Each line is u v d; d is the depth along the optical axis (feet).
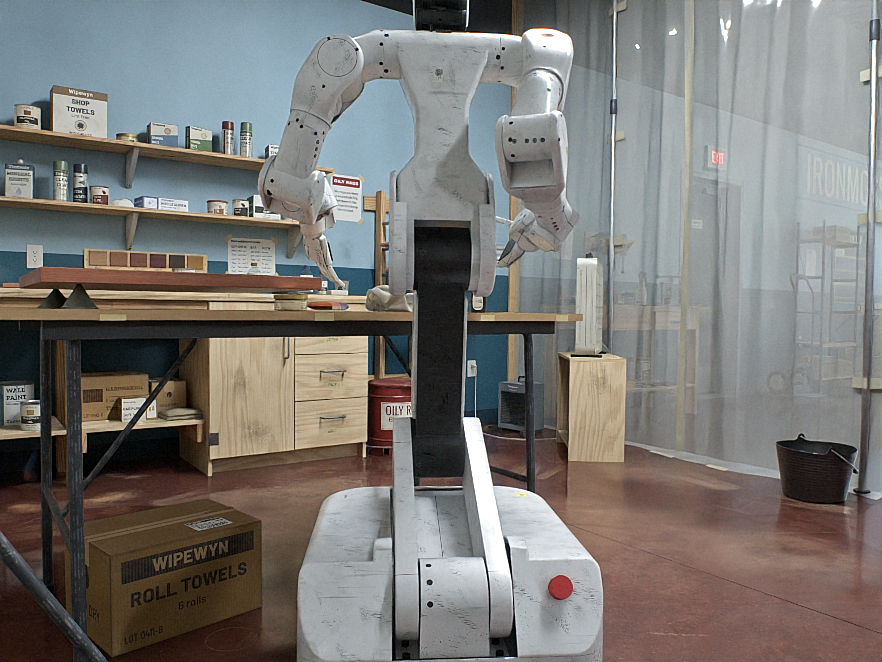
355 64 4.676
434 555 4.412
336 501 5.028
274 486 10.279
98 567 5.260
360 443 12.499
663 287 18.206
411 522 4.095
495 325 6.346
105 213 11.430
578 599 3.811
